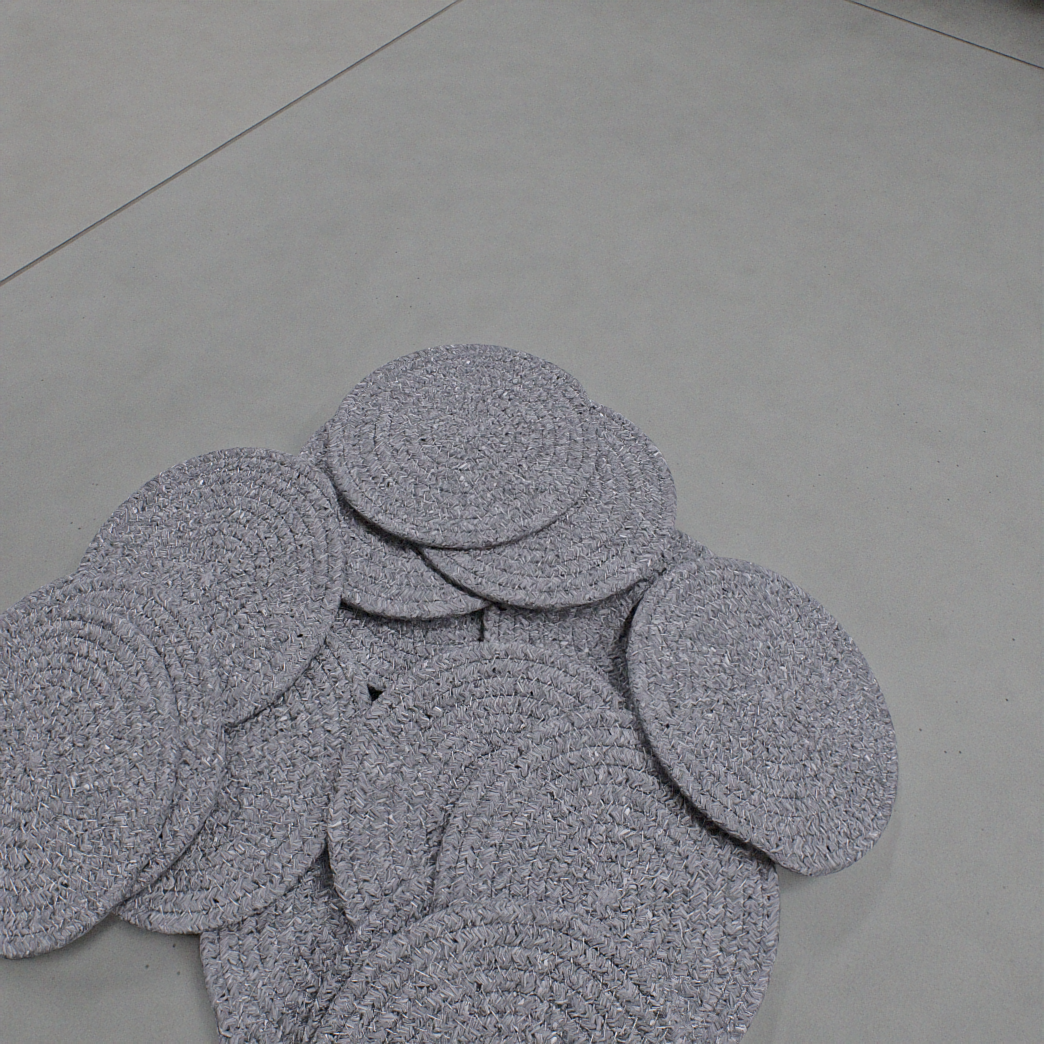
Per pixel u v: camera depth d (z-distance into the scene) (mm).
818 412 525
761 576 436
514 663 364
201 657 356
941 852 379
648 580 424
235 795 352
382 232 617
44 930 329
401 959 295
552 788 339
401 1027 289
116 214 625
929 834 384
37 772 356
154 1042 334
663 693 361
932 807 390
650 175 661
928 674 428
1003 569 463
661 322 568
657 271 597
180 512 417
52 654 376
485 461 428
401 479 416
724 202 643
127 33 770
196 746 343
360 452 428
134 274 587
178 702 352
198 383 531
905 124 706
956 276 599
